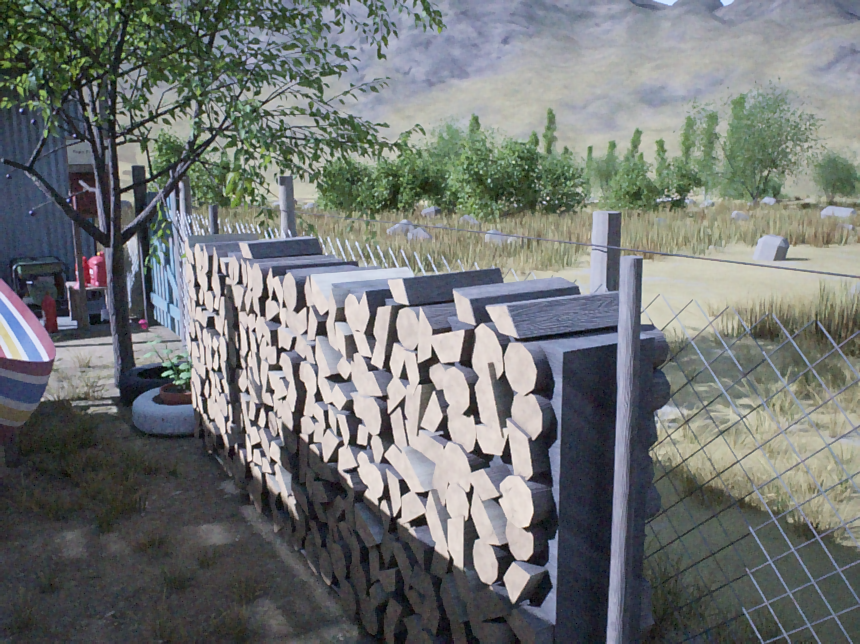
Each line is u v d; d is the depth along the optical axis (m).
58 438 3.843
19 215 7.775
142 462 3.518
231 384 3.154
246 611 2.411
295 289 2.389
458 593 1.782
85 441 3.818
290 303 2.440
